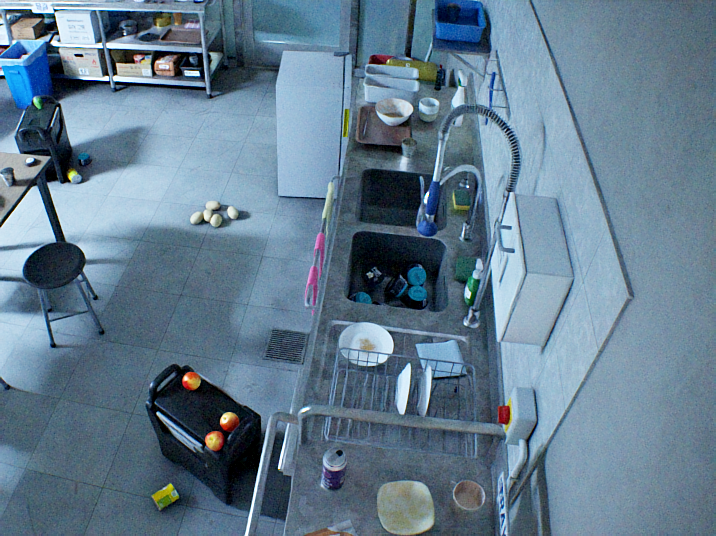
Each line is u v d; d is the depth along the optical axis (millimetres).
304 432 1498
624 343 1023
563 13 1626
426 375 1830
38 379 3090
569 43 1551
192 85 5168
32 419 2910
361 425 1901
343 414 1420
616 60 1196
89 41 5027
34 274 3007
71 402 2987
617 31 1198
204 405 2457
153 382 2492
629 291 1017
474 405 1793
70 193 4270
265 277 3628
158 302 3490
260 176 4375
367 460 1504
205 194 4231
